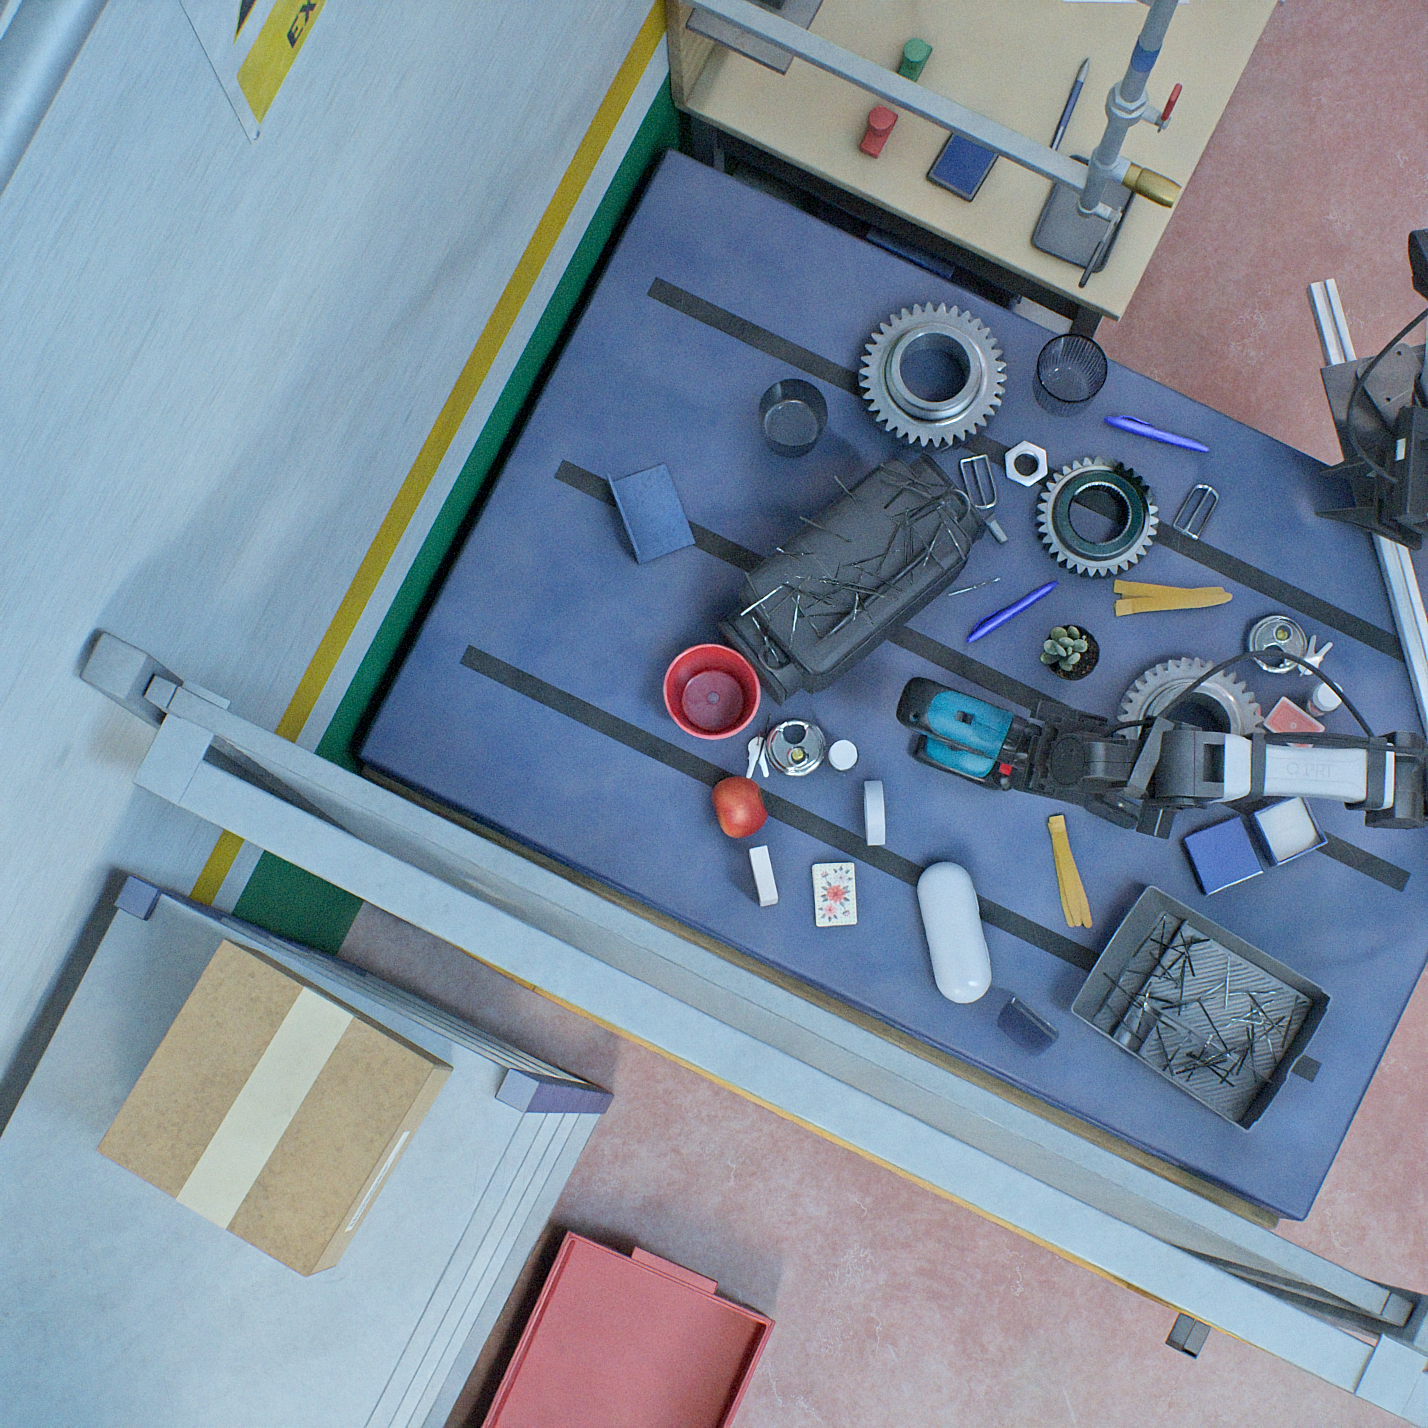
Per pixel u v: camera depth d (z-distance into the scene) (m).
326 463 3.135
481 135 3.097
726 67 4.013
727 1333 4.726
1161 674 3.918
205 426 2.635
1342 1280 2.565
